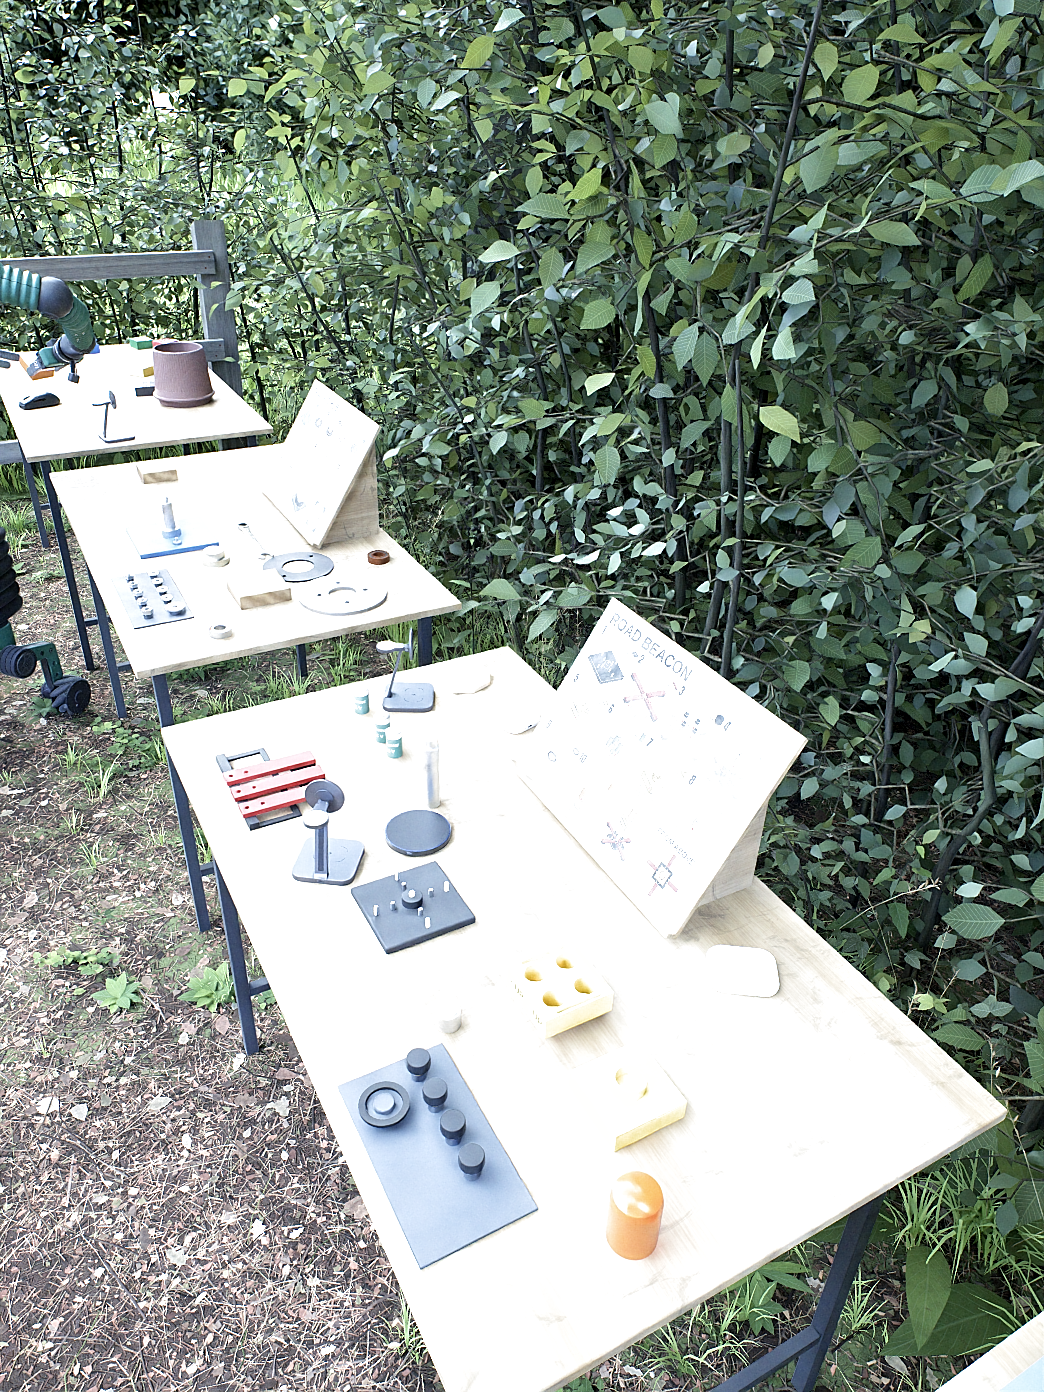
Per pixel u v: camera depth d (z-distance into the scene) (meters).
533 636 2.380
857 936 2.027
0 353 2.956
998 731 2.154
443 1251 0.979
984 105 1.821
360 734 1.739
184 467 2.850
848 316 2.872
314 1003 1.238
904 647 1.797
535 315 2.135
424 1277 0.962
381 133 3.238
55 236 4.809
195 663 1.945
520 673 1.933
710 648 2.324
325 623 2.081
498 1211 1.015
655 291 2.355
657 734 1.441
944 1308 1.611
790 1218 1.023
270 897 1.393
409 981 1.272
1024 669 2.060
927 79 1.616
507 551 2.703
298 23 11.602
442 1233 0.994
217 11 13.668
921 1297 1.614
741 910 1.400
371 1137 1.081
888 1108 1.136
